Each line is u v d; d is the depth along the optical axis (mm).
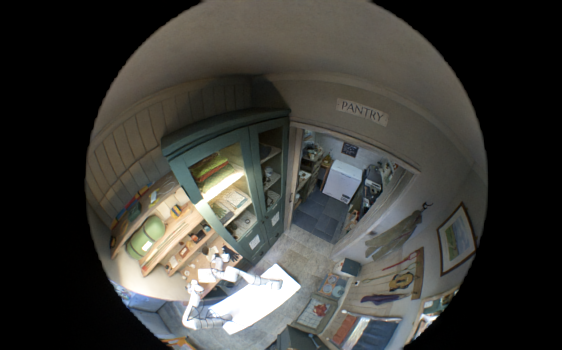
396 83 214
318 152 2331
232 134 477
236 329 436
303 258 1792
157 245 389
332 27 67
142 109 185
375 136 549
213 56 180
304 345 329
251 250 1207
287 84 649
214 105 630
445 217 268
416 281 255
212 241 1126
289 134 910
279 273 1050
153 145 365
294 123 806
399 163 512
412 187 511
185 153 320
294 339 439
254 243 1200
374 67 191
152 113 266
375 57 125
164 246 410
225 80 554
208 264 902
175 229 530
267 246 1649
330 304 1020
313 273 1573
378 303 440
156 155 401
